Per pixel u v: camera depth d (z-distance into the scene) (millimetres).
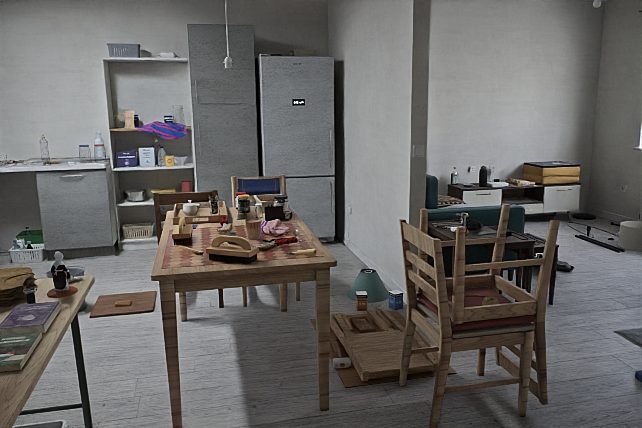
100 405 2671
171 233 2965
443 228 3793
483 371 2903
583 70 6560
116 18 5321
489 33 6203
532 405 2625
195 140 5134
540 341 2469
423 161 3759
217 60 5037
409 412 2579
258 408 2628
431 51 6093
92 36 5306
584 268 4702
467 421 2502
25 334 1627
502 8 6179
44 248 5147
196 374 2963
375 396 2722
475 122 6381
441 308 2321
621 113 6297
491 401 2664
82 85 5371
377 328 3513
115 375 2963
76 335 2169
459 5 6061
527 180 6417
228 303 3993
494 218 4199
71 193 4982
